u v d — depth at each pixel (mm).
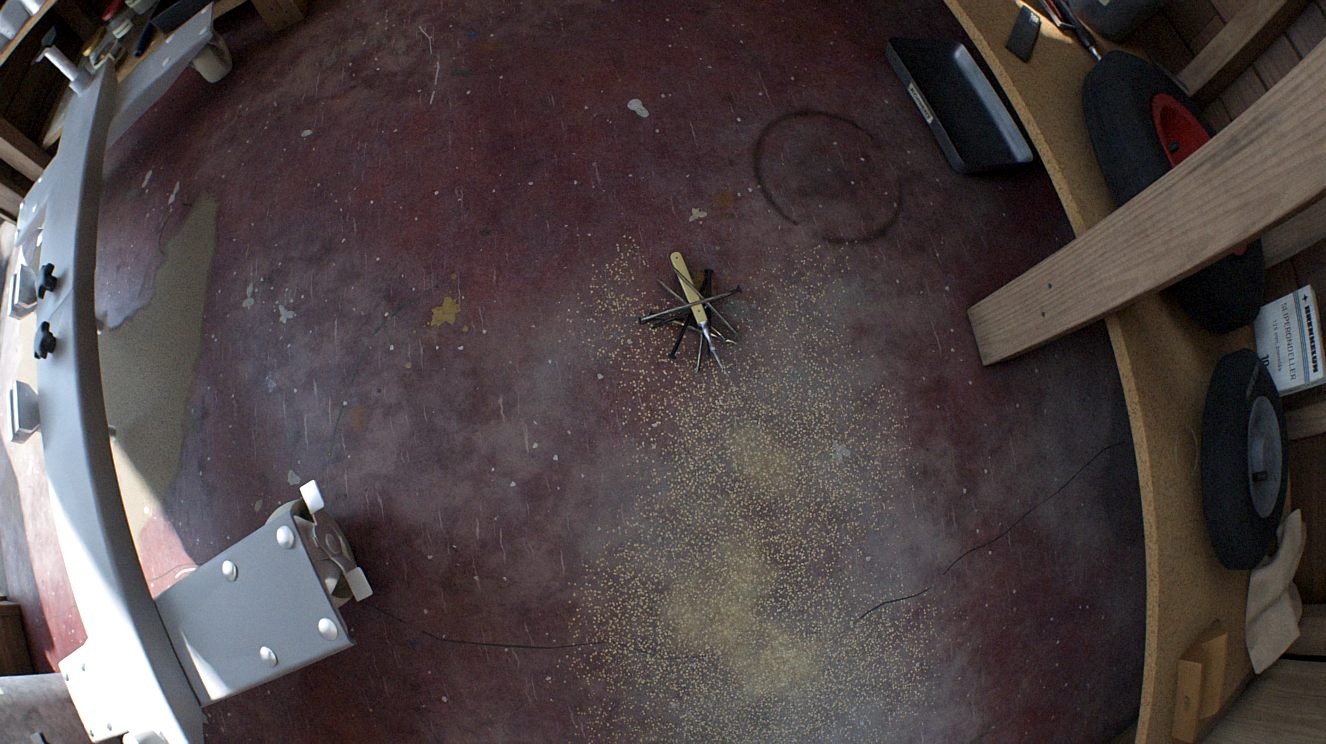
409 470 549
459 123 635
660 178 615
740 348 574
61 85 637
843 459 552
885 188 617
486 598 523
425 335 578
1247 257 312
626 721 497
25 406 339
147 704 298
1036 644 501
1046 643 500
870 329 580
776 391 566
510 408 562
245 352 575
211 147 646
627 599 523
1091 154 416
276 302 588
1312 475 327
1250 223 167
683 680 506
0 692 230
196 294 591
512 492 545
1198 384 364
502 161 621
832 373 570
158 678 310
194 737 307
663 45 661
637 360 572
